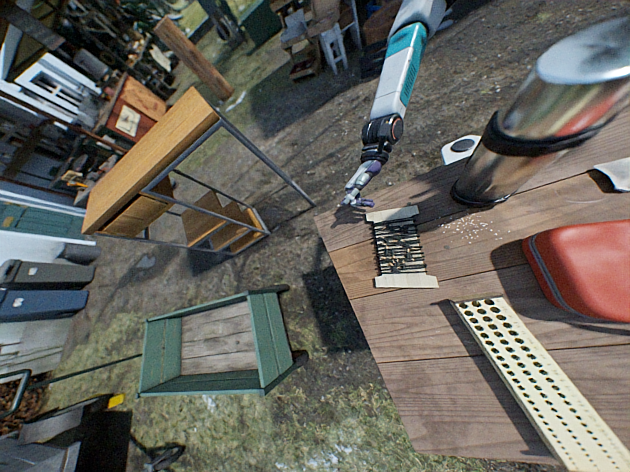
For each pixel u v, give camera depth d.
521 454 0.270
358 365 1.024
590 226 0.259
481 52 1.318
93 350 2.348
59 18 4.580
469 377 0.319
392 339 0.385
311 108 1.989
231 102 2.975
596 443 0.229
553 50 0.168
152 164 0.767
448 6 0.326
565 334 0.288
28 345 2.542
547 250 0.279
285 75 2.487
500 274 0.344
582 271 0.249
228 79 3.396
